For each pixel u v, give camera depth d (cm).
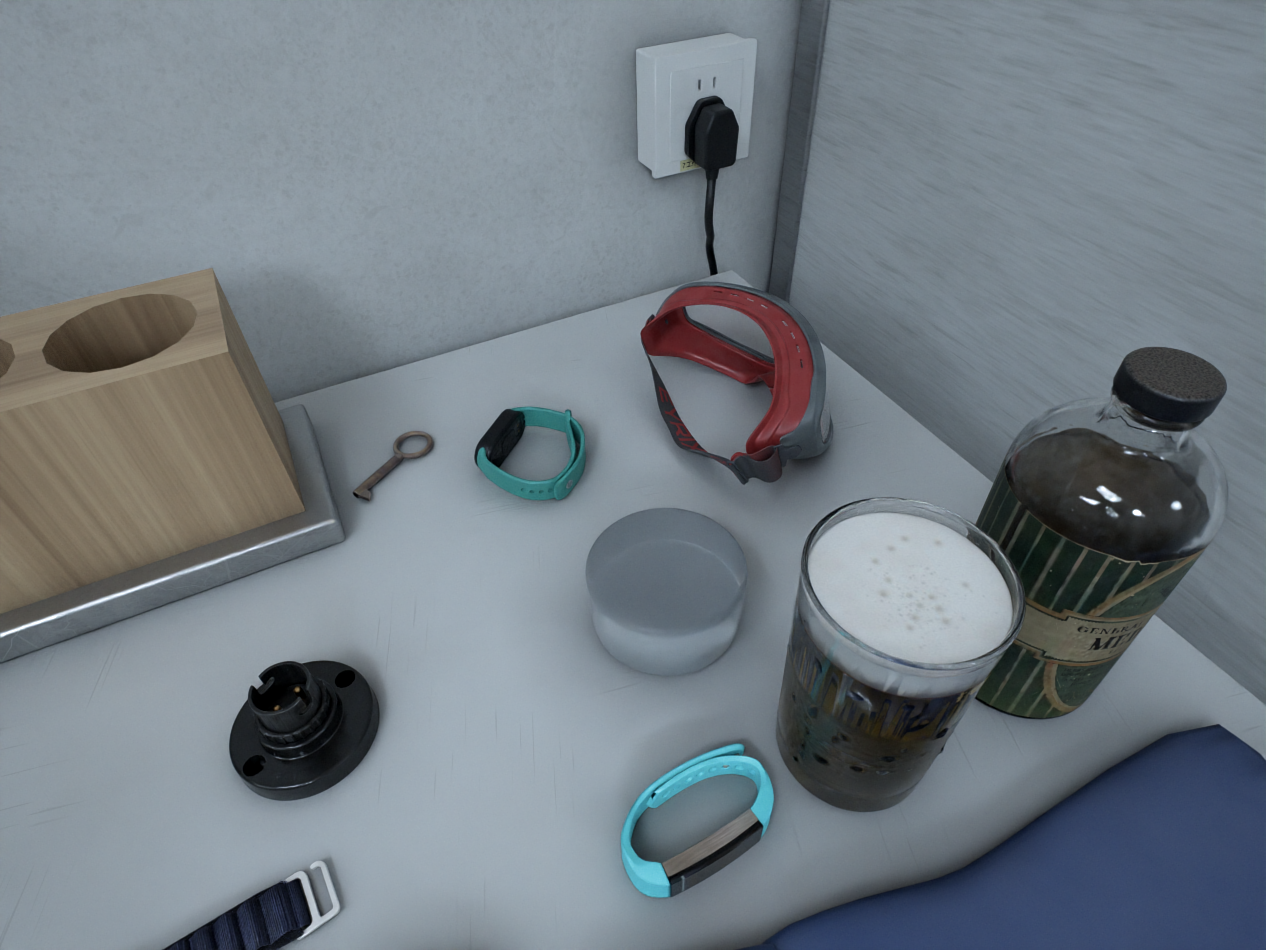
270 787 32.1
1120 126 39.9
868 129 56.2
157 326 40.2
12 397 32.8
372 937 28.9
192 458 37.5
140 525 38.4
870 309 62.7
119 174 45.2
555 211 59.9
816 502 44.8
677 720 35.0
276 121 47.3
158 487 37.6
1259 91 33.9
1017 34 43.3
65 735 35.2
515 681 36.7
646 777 33.1
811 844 30.9
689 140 56.4
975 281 51.9
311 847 31.3
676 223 65.9
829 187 62.2
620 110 57.1
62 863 31.1
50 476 34.8
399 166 52.3
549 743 34.3
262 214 50.2
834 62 57.0
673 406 50.8
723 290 49.4
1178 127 37.4
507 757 33.9
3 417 32.3
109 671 37.6
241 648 38.4
